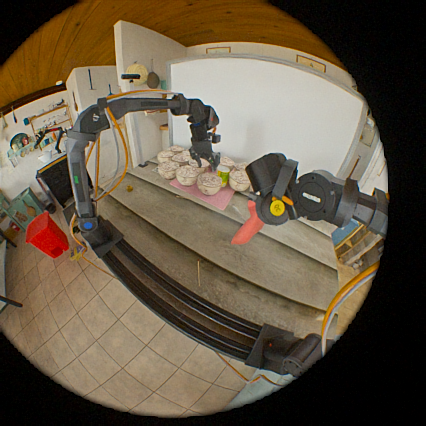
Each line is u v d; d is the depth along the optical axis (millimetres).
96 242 378
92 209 336
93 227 320
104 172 2035
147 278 348
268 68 347
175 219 531
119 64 585
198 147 400
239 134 733
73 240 1174
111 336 526
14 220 959
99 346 437
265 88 441
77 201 266
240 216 523
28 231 721
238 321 202
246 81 482
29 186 1291
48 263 897
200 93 705
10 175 919
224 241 438
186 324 220
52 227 917
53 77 719
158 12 264
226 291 301
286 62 245
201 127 342
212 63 510
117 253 412
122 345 484
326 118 278
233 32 423
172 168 685
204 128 350
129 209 582
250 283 306
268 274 313
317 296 181
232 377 243
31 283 652
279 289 263
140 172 845
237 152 819
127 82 700
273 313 210
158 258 402
